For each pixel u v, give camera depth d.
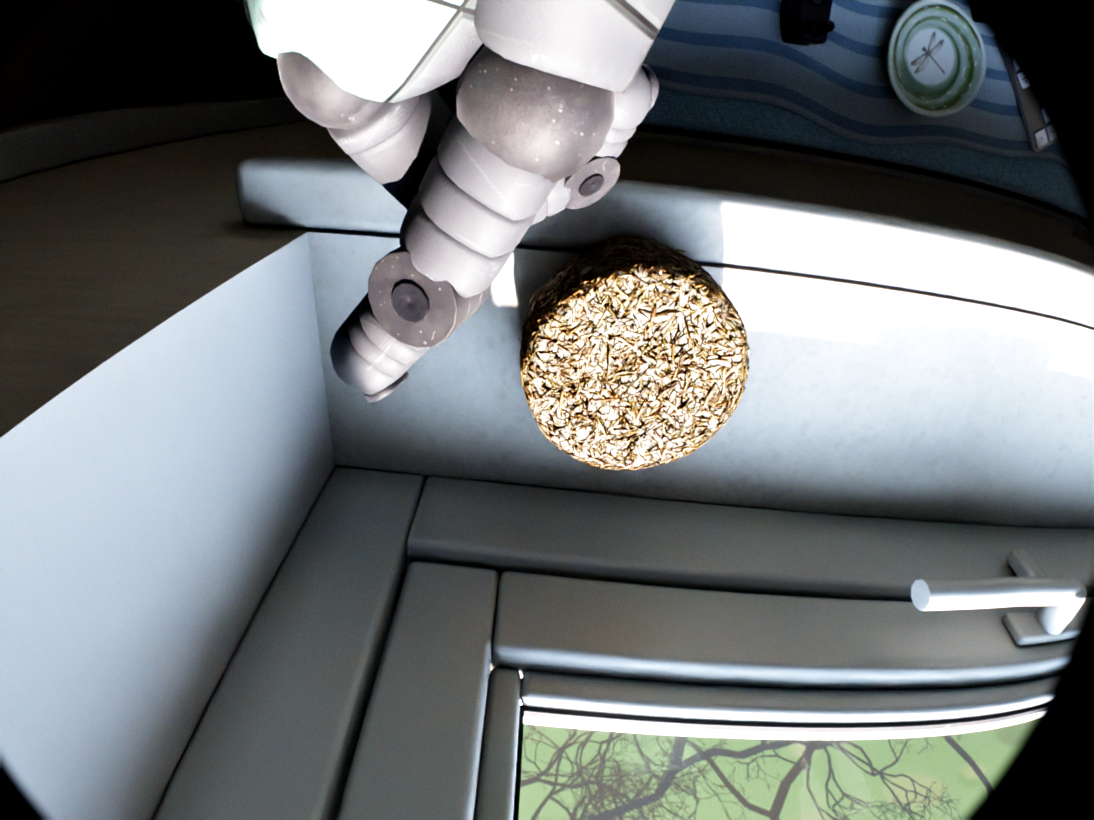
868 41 0.375
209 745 0.194
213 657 0.214
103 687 0.147
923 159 0.417
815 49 0.384
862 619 0.276
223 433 0.213
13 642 0.113
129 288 0.193
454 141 0.073
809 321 0.278
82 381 0.135
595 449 0.260
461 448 0.338
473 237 0.079
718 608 0.281
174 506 0.183
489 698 0.244
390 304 0.090
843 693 0.250
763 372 0.295
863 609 0.282
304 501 0.306
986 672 0.247
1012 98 0.375
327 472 0.340
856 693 0.250
